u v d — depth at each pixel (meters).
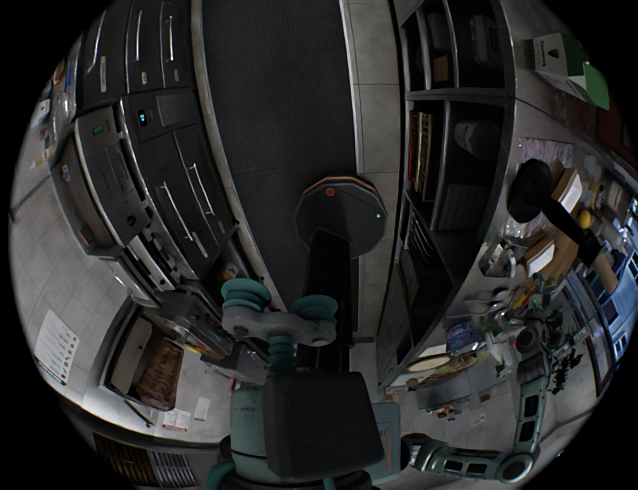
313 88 0.894
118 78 0.261
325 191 1.020
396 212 1.356
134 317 0.846
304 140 1.093
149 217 0.685
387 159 1.129
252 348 1.443
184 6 0.323
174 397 0.653
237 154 1.150
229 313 0.090
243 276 1.598
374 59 0.761
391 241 1.519
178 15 0.341
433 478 0.687
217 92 0.881
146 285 0.746
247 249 1.669
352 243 1.224
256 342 2.514
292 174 1.233
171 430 0.685
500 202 0.304
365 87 0.873
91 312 0.497
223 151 1.134
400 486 0.725
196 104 0.897
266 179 1.261
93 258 0.594
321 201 1.058
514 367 1.430
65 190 0.317
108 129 0.345
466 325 0.582
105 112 0.296
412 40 0.568
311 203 1.068
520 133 0.210
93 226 0.468
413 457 0.255
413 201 0.959
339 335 0.693
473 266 0.419
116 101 0.326
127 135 0.433
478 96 0.288
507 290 0.475
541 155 0.219
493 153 0.417
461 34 0.245
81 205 0.394
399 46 0.687
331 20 0.617
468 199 0.631
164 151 0.671
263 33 0.661
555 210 0.193
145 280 0.749
